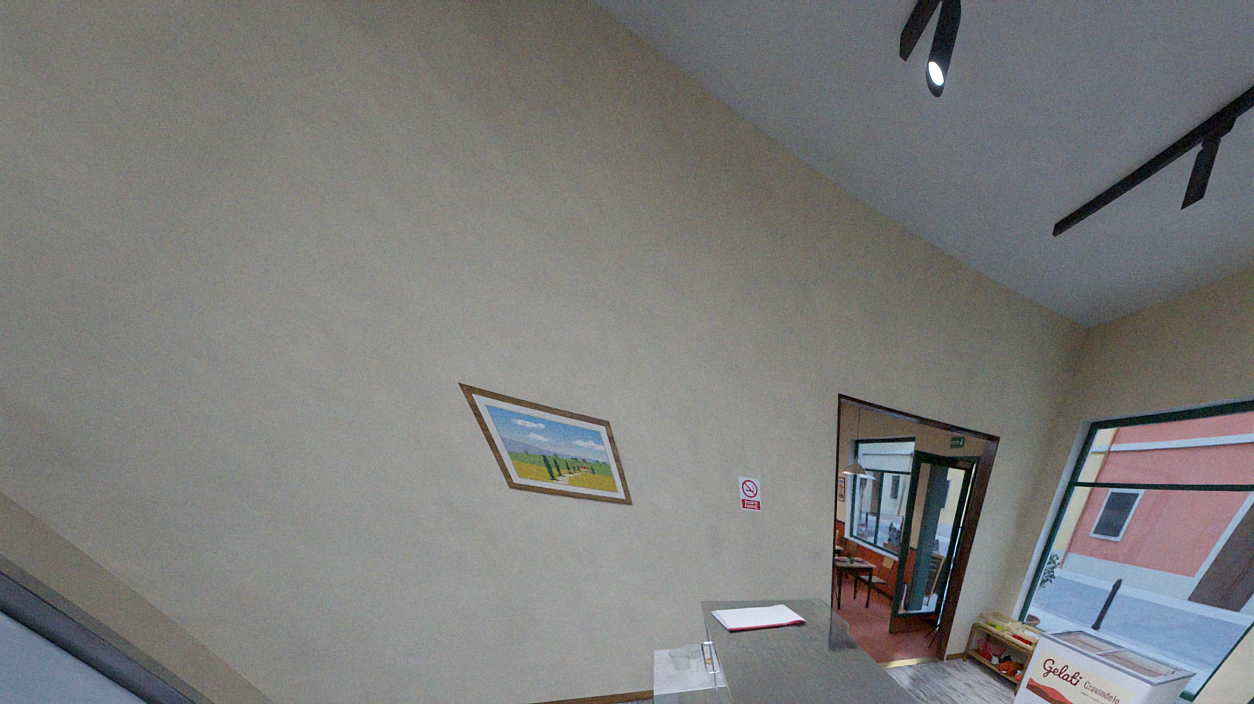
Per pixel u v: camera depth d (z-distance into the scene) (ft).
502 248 6.042
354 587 7.050
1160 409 9.656
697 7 5.372
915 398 9.522
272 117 5.255
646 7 5.544
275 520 6.442
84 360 5.527
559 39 5.662
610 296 6.598
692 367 7.378
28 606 5.721
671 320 6.995
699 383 7.523
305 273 5.649
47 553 5.894
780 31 5.346
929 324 8.892
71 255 5.268
